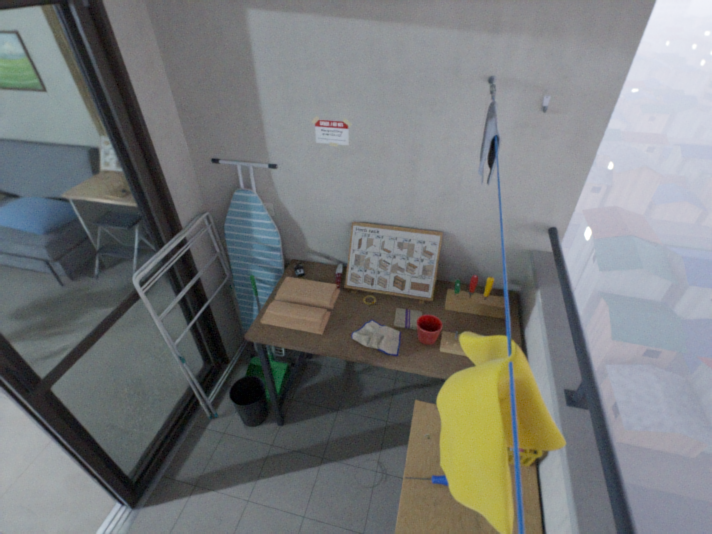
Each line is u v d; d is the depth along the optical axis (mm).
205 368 2408
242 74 1622
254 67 1592
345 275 2067
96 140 3345
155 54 1632
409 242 1858
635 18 1206
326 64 1515
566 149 1489
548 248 1766
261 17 1469
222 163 1901
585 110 1393
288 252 2183
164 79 1701
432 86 1469
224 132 1813
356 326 1781
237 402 2267
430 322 1708
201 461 2123
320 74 1544
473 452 493
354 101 1576
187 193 1965
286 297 1900
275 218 2055
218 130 1814
